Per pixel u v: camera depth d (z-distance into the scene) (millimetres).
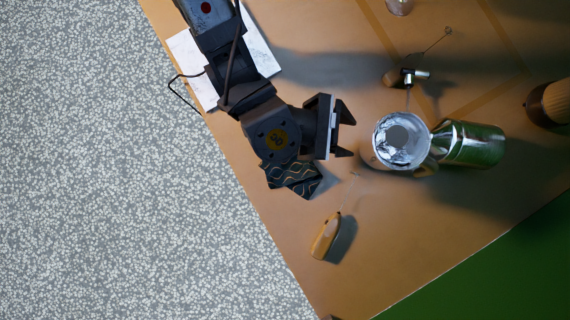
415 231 579
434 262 576
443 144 504
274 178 577
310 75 593
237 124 587
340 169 584
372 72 595
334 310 570
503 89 596
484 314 414
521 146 590
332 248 576
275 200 580
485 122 592
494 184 585
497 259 517
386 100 592
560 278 389
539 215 564
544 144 591
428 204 582
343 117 419
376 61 596
